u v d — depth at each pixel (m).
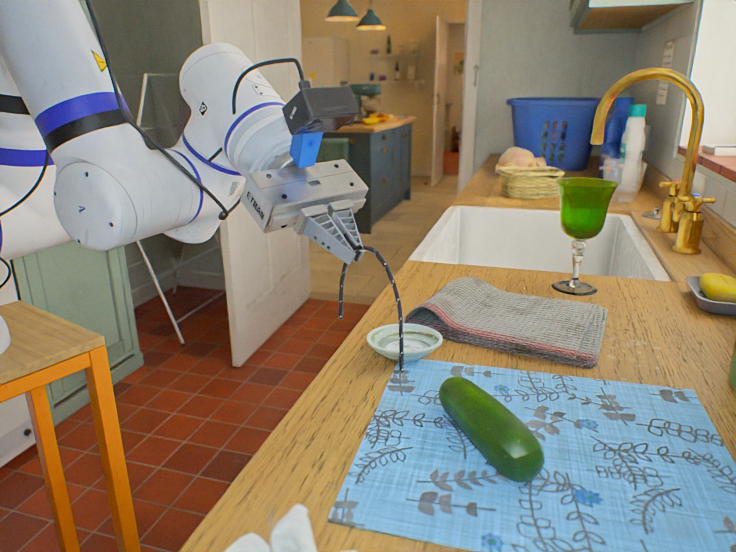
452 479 0.486
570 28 2.579
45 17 0.581
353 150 4.713
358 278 3.781
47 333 0.930
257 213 0.614
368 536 0.428
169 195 0.649
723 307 0.820
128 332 2.513
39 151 0.857
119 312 2.446
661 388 0.629
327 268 3.992
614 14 1.952
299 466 0.507
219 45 0.706
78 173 0.586
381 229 5.066
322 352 2.734
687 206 1.193
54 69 0.583
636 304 0.875
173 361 2.653
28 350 0.870
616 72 2.580
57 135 0.593
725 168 1.171
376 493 0.470
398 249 4.451
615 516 0.443
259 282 2.742
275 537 0.374
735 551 0.409
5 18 0.575
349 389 0.635
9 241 0.866
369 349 0.731
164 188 0.643
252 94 0.663
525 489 0.473
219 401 2.314
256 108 0.652
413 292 0.931
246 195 0.622
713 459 0.510
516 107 2.199
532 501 0.460
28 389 0.835
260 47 2.537
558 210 1.578
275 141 0.634
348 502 0.460
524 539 0.421
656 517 0.442
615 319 0.820
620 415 0.578
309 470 0.502
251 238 2.620
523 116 2.190
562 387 0.632
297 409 0.596
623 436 0.544
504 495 0.467
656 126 1.890
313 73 7.359
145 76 2.393
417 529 0.431
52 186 0.900
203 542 0.423
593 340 0.728
